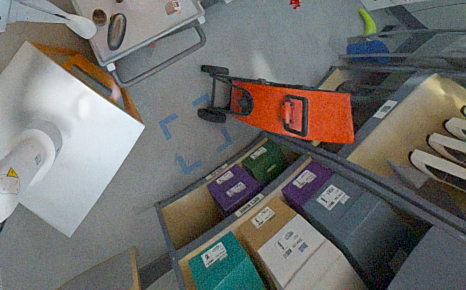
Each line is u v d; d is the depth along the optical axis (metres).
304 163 0.814
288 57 1.442
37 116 0.474
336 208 0.600
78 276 0.903
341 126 0.608
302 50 1.467
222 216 1.004
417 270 0.474
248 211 0.741
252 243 0.627
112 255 0.964
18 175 0.265
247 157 1.123
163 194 1.111
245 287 0.565
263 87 0.833
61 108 0.489
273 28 1.514
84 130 0.476
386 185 0.593
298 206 0.675
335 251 0.530
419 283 0.463
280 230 0.621
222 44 1.449
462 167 0.733
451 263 0.476
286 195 0.738
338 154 0.746
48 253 0.945
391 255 0.536
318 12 1.591
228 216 0.818
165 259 0.945
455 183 0.680
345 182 0.652
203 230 0.974
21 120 0.472
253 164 1.034
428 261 0.480
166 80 1.349
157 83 1.339
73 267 0.929
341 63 1.446
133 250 0.952
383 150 0.729
